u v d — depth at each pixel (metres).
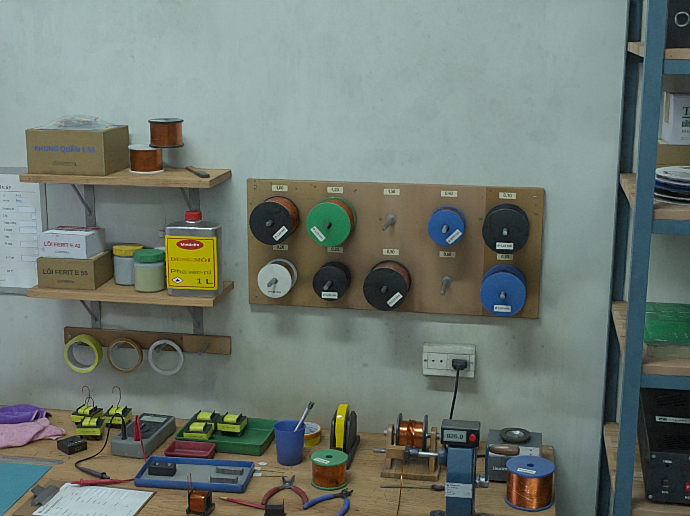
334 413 2.524
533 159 2.302
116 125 2.420
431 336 2.436
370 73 2.323
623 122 2.242
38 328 2.616
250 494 2.186
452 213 2.272
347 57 2.324
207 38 2.371
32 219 2.545
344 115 2.355
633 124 2.239
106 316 2.575
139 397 2.609
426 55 2.292
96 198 2.508
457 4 2.255
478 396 2.449
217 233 2.325
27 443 2.438
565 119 2.270
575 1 2.210
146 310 2.551
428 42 2.285
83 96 2.455
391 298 2.320
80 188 2.510
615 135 2.259
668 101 2.115
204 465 2.309
